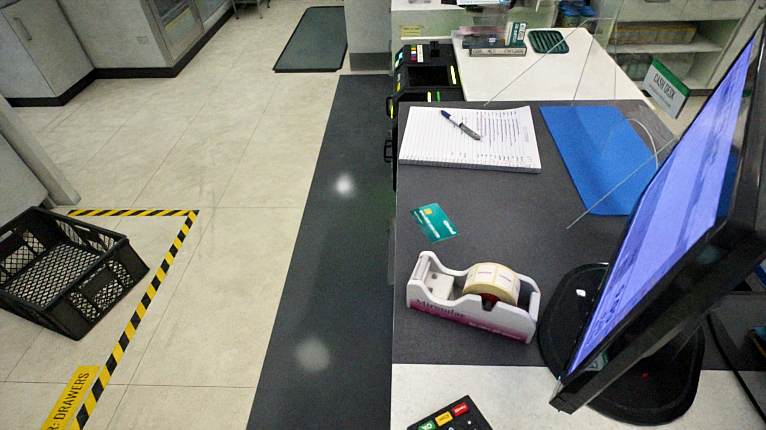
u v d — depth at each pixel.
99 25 3.166
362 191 2.297
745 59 0.384
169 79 3.437
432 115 0.913
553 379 0.488
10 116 1.910
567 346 0.503
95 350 1.637
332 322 1.694
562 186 0.743
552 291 0.579
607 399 0.458
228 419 1.427
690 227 0.259
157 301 1.800
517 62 1.200
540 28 1.510
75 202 2.289
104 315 1.756
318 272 1.888
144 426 1.420
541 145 0.839
